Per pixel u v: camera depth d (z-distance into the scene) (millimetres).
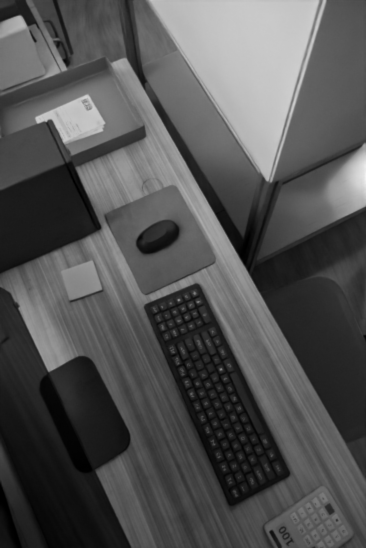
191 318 1046
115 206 1157
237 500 920
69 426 849
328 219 1704
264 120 948
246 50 886
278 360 1030
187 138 1820
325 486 946
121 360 1030
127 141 1199
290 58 761
